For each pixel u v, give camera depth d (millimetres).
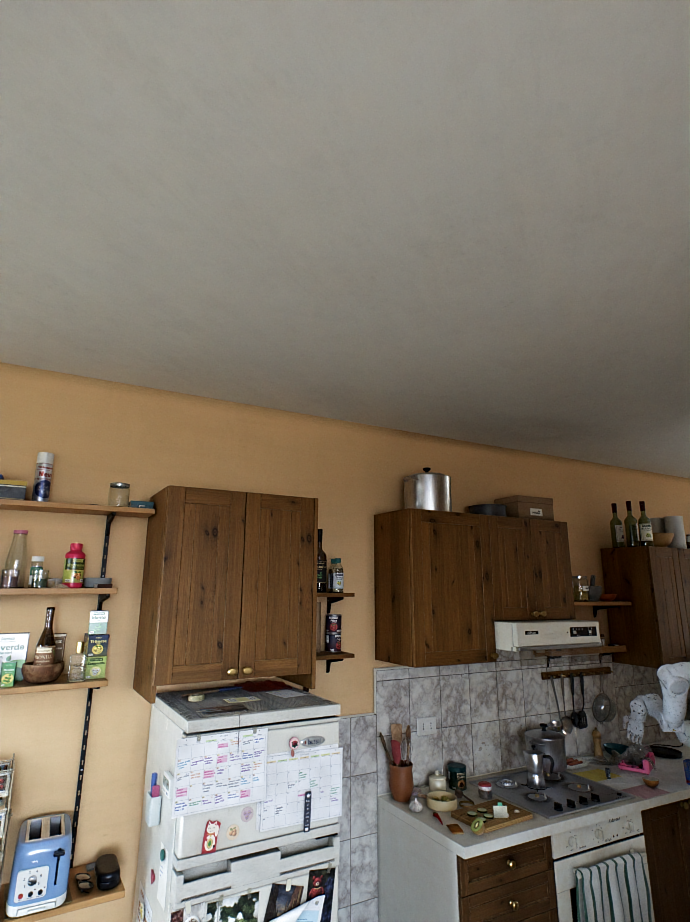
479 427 3113
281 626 2232
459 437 3322
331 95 1024
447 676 2993
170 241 1454
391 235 1422
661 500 4259
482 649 2739
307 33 914
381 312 1817
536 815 2469
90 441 2355
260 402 2712
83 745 2128
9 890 1765
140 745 2230
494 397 2621
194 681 2031
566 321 1875
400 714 2811
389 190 1263
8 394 2242
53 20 902
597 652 3412
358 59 957
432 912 2267
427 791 2731
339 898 2490
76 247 1486
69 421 2331
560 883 2374
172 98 1035
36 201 1314
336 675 2692
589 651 3380
